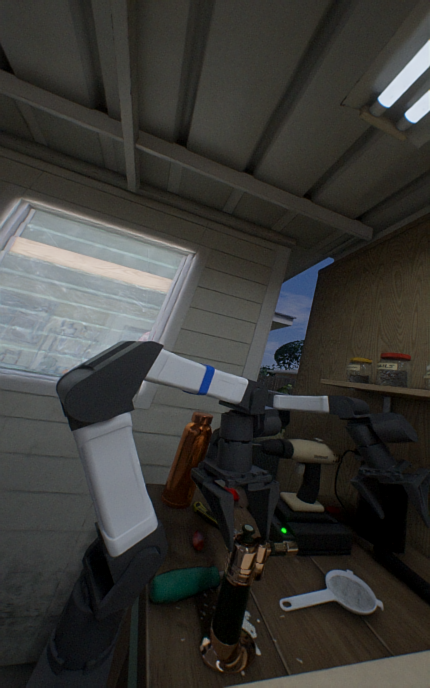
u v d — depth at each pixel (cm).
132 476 26.4
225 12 54.9
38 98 78.3
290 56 60.1
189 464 53.9
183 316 109.3
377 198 96.9
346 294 109.3
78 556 80.8
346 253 127.7
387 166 83.2
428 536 53.1
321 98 67.5
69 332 284.3
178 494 52.1
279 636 29.3
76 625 22.9
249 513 55.3
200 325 111.5
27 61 72.2
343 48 57.0
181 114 81.8
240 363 113.1
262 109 73.0
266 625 30.5
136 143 85.6
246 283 124.4
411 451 62.3
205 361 108.9
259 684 20.4
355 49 56.8
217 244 123.9
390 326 82.1
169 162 98.8
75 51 67.5
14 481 80.1
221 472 34.3
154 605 30.1
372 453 47.5
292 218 119.0
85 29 64.8
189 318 110.8
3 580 74.5
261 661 26.3
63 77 74.7
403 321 78.4
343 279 115.5
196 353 107.9
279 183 98.7
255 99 70.8
